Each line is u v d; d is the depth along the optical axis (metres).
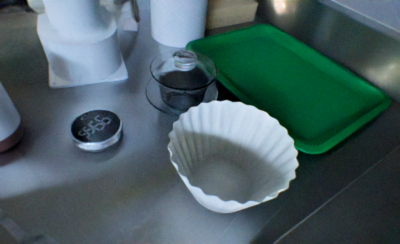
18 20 0.576
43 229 0.279
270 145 0.327
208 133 0.348
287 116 0.444
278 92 0.489
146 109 0.424
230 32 0.601
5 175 0.318
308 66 0.566
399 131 0.453
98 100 0.427
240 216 0.313
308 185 0.355
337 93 0.507
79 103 0.417
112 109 0.416
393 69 0.500
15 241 0.268
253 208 0.322
